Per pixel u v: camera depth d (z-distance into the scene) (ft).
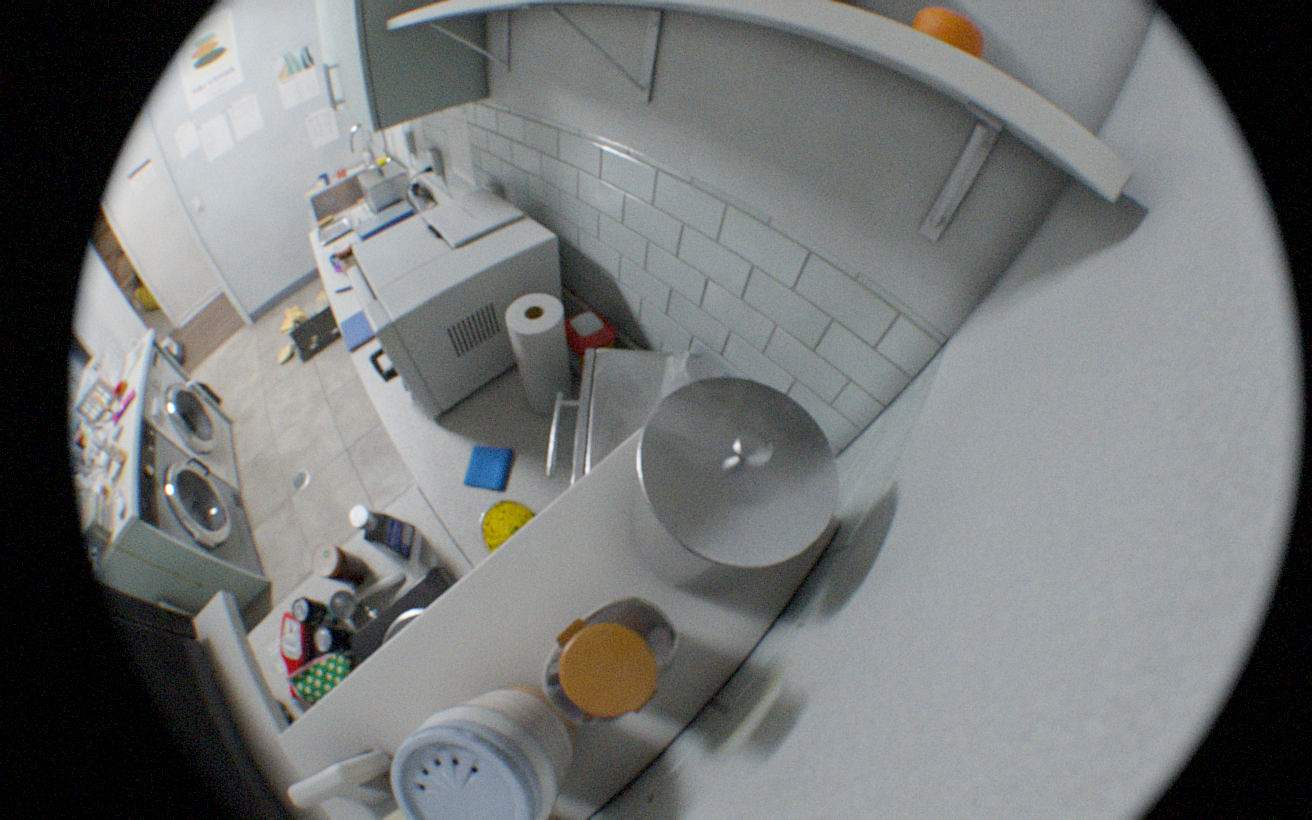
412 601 1.780
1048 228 0.786
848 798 0.221
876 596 0.550
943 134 0.965
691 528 0.585
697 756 0.546
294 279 6.546
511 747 0.348
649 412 2.170
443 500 2.386
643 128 1.800
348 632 1.598
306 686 1.293
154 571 1.383
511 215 2.557
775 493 0.631
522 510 2.394
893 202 1.261
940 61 0.374
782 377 2.268
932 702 0.254
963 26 0.483
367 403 5.678
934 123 0.961
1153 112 0.245
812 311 1.853
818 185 1.430
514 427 2.817
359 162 6.280
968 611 0.316
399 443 2.538
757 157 1.526
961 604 0.336
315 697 1.294
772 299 1.981
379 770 0.426
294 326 5.224
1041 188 0.826
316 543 4.133
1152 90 0.236
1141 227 0.289
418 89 1.914
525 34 1.767
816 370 2.057
